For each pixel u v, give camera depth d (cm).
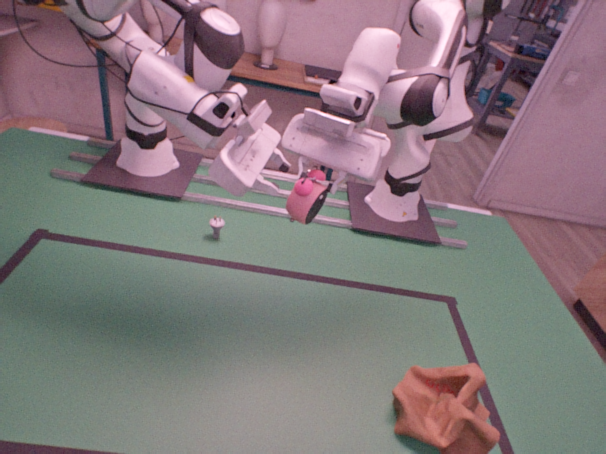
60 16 240.2
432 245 126.0
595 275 220.9
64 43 249.5
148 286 90.3
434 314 101.0
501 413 81.5
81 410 66.3
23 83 265.1
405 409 72.3
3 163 117.0
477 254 126.8
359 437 71.7
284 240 113.4
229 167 63.5
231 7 235.7
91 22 90.6
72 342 75.8
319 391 77.5
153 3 65.2
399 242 123.8
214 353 79.8
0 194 105.7
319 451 68.4
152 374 73.7
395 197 124.8
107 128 237.7
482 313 104.8
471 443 72.6
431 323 98.2
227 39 64.9
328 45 247.5
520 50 407.3
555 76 255.3
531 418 81.9
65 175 115.6
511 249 133.2
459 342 95.0
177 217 112.4
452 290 110.0
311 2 233.4
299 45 247.8
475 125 488.6
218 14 65.3
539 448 76.9
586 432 81.8
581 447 78.8
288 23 240.3
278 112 274.2
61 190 112.1
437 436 72.1
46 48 251.4
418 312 100.4
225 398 72.7
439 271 115.8
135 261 95.7
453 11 77.2
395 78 75.3
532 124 276.4
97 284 88.0
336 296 99.4
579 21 238.0
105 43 98.5
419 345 91.8
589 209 318.8
